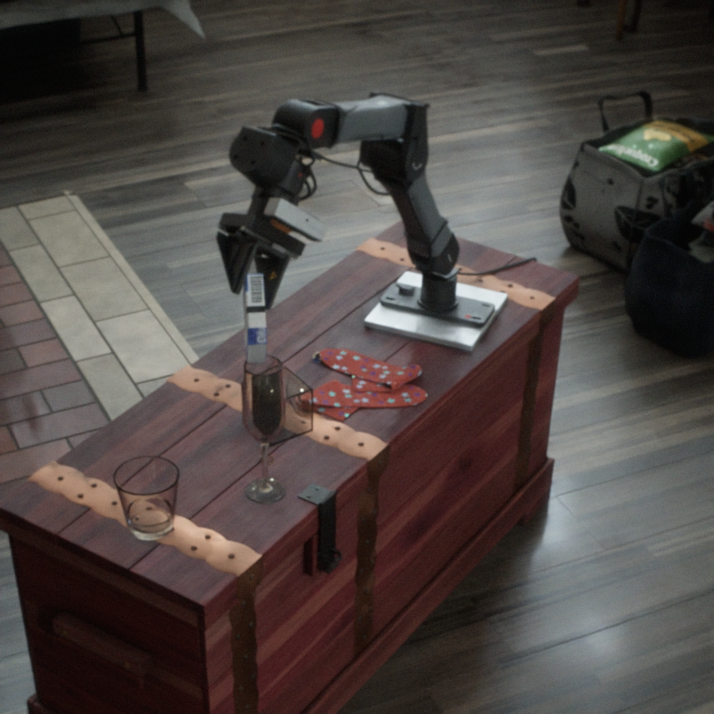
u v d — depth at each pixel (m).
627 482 2.954
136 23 4.396
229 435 2.169
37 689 2.300
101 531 1.992
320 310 2.454
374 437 2.166
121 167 4.098
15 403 3.134
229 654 2.022
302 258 3.671
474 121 4.381
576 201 3.611
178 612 1.918
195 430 2.178
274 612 2.090
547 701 2.474
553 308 2.508
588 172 3.565
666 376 3.267
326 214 3.866
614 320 3.455
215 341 3.356
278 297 3.515
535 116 4.424
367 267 2.573
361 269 2.567
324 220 3.838
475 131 4.320
